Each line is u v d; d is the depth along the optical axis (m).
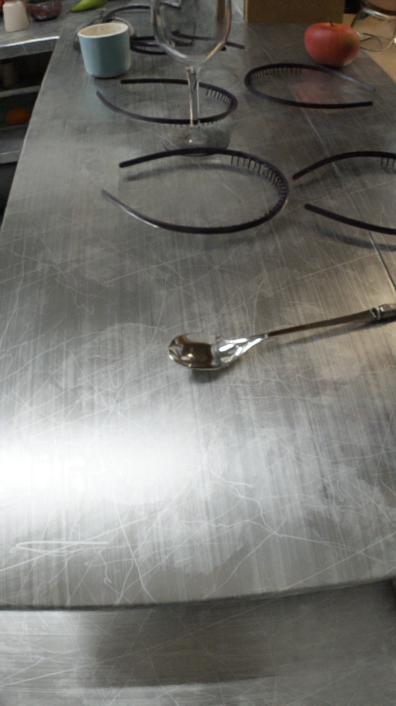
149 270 0.371
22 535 0.263
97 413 0.307
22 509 0.272
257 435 0.297
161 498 0.276
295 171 0.438
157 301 0.355
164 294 0.358
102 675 0.331
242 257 0.377
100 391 0.315
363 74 0.568
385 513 0.267
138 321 0.345
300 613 0.359
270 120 0.492
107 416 0.306
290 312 0.347
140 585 0.248
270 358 0.327
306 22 0.683
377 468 0.283
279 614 0.359
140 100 0.523
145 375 0.321
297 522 0.267
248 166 0.438
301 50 0.611
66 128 0.492
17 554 0.257
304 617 0.357
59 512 0.272
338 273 0.367
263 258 0.376
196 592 0.246
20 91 1.541
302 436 0.296
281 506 0.272
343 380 0.317
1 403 0.311
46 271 0.374
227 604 0.365
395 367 0.321
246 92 0.530
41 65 1.646
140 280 0.366
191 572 0.252
